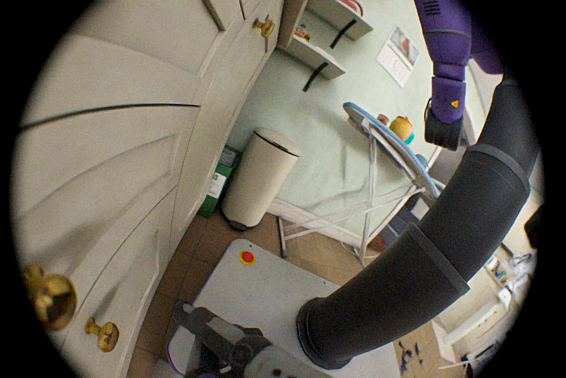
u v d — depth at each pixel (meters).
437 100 0.225
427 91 0.749
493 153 0.085
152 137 0.119
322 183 1.115
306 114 0.871
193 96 0.157
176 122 0.152
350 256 1.269
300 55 0.637
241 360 0.072
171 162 0.198
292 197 1.158
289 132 0.922
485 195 0.096
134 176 0.124
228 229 0.832
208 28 0.099
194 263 0.564
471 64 0.462
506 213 0.068
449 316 0.923
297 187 1.119
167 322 0.332
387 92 0.789
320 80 0.767
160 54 0.073
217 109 0.298
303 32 0.493
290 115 0.870
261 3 0.126
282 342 0.246
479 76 0.472
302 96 0.815
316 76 0.755
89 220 0.070
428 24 0.112
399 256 0.194
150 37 0.053
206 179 0.569
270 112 0.854
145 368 0.179
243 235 0.856
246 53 0.247
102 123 0.054
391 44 0.599
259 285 0.347
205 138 0.323
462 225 0.122
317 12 0.515
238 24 0.129
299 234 0.964
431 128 0.283
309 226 1.291
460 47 0.091
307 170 1.057
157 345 0.256
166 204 0.231
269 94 0.801
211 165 0.547
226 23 0.108
